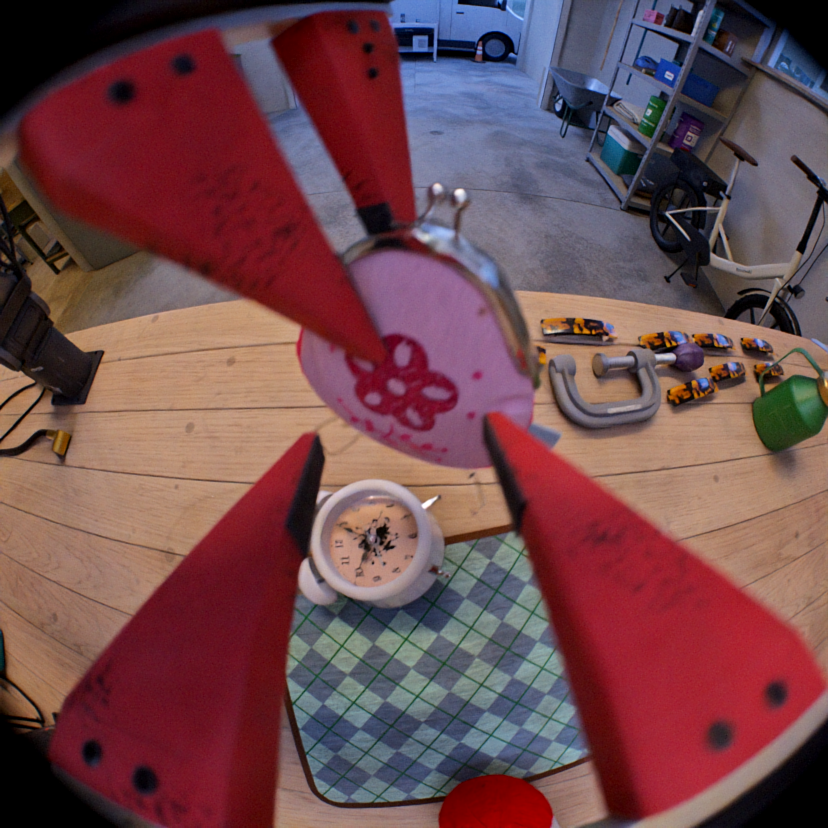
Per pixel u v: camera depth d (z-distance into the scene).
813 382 0.215
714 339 0.323
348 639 0.211
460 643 0.213
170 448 0.266
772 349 0.334
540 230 1.752
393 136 0.076
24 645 0.148
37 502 0.225
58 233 1.265
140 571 0.217
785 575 0.219
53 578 0.195
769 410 0.269
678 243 1.590
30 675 0.133
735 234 1.387
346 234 1.680
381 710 0.188
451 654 0.209
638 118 1.540
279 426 0.280
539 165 2.142
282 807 0.139
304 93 0.058
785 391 0.246
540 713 0.187
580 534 0.054
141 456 0.261
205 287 1.529
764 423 0.276
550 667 0.203
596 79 2.217
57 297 1.590
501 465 0.078
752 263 1.311
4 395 0.279
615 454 0.278
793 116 0.622
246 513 0.064
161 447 0.266
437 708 0.190
